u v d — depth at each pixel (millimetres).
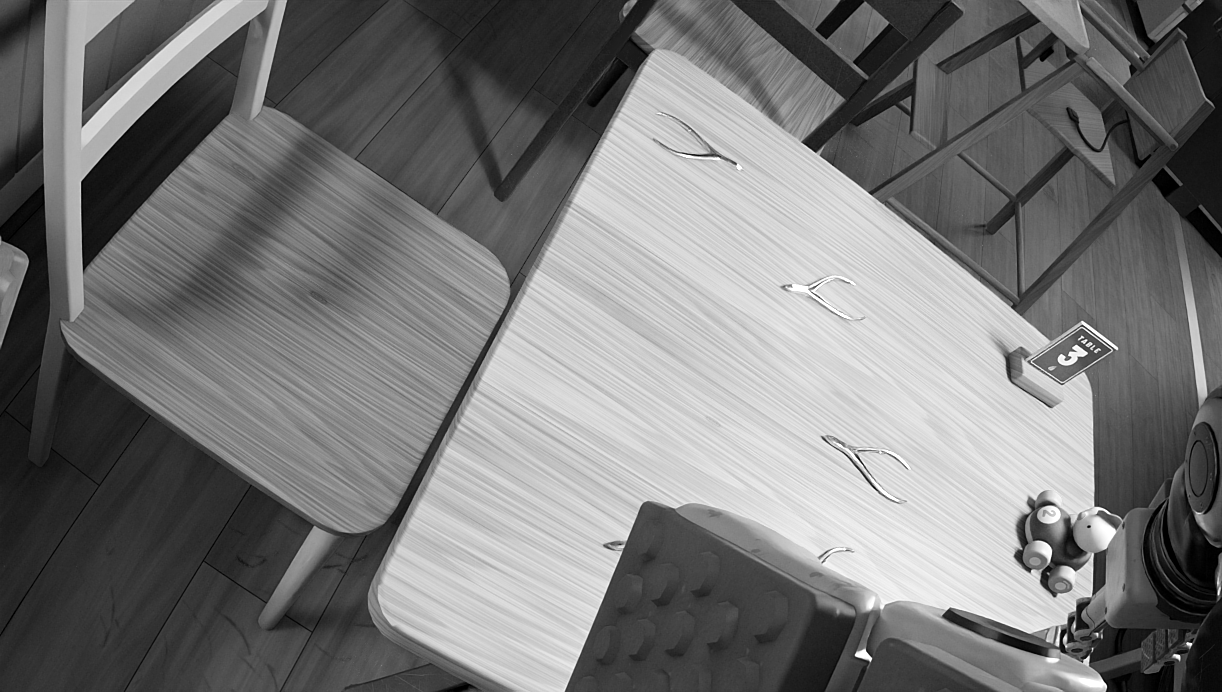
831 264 999
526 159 1784
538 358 753
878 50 1915
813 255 991
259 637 1237
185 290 946
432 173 1810
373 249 1093
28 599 1086
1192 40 3823
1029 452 1025
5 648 1035
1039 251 2901
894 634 50
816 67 1439
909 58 1348
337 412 971
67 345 858
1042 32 4059
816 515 815
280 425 932
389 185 1149
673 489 754
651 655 64
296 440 933
